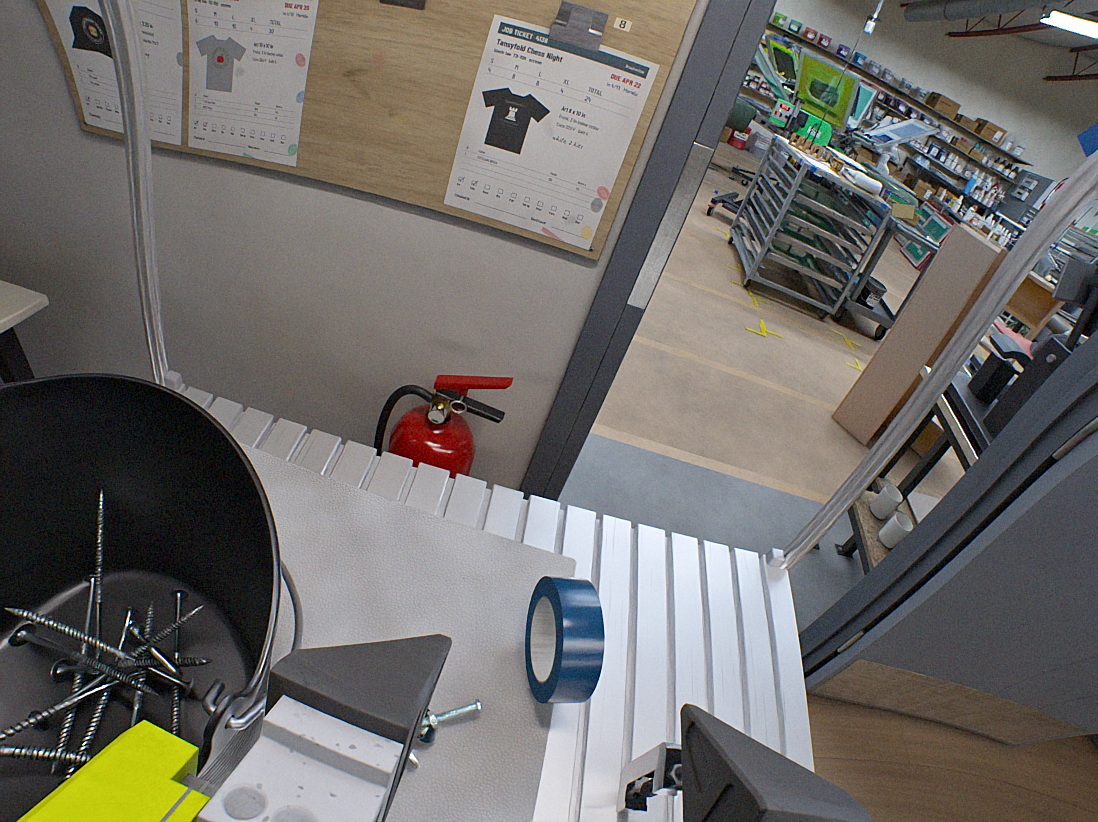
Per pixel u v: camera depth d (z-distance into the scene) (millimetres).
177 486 403
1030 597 1041
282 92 692
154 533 436
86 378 345
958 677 1280
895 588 1247
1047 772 1423
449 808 401
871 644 1258
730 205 4491
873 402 2499
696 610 637
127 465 393
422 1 599
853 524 1698
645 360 2554
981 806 1281
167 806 66
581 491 1857
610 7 588
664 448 2134
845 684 1390
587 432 1010
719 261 3796
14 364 808
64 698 355
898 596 1224
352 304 923
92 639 356
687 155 696
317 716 82
